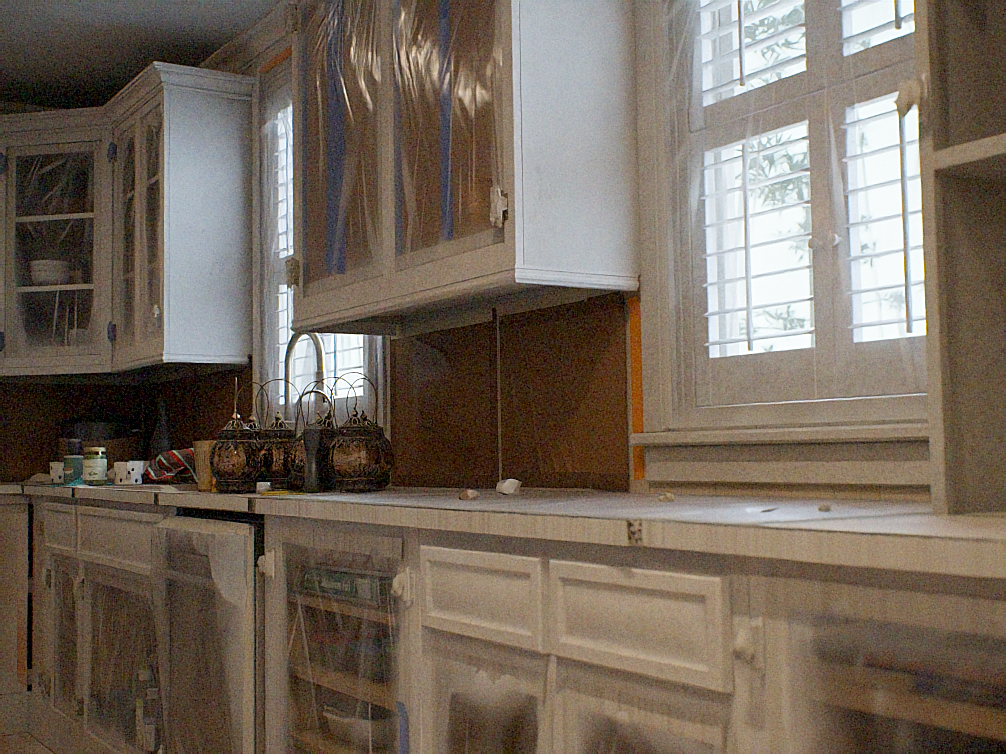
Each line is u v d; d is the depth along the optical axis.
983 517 1.524
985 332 1.678
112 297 4.842
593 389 2.744
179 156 4.371
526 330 2.986
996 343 1.689
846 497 2.146
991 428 1.672
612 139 2.592
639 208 2.613
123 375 5.533
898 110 1.642
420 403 3.371
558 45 2.533
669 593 1.575
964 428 1.642
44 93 5.163
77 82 5.019
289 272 3.321
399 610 2.215
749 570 1.483
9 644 4.650
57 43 4.547
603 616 1.685
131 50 4.637
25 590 4.691
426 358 3.381
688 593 1.541
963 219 1.668
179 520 3.137
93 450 4.201
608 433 2.694
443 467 3.308
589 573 1.712
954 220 1.658
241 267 4.468
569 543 1.790
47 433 5.342
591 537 1.695
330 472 2.999
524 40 2.489
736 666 1.498
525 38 2.490
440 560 2.056
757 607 1.470
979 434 1.658
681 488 2.507
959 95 1.679
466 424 3.188
